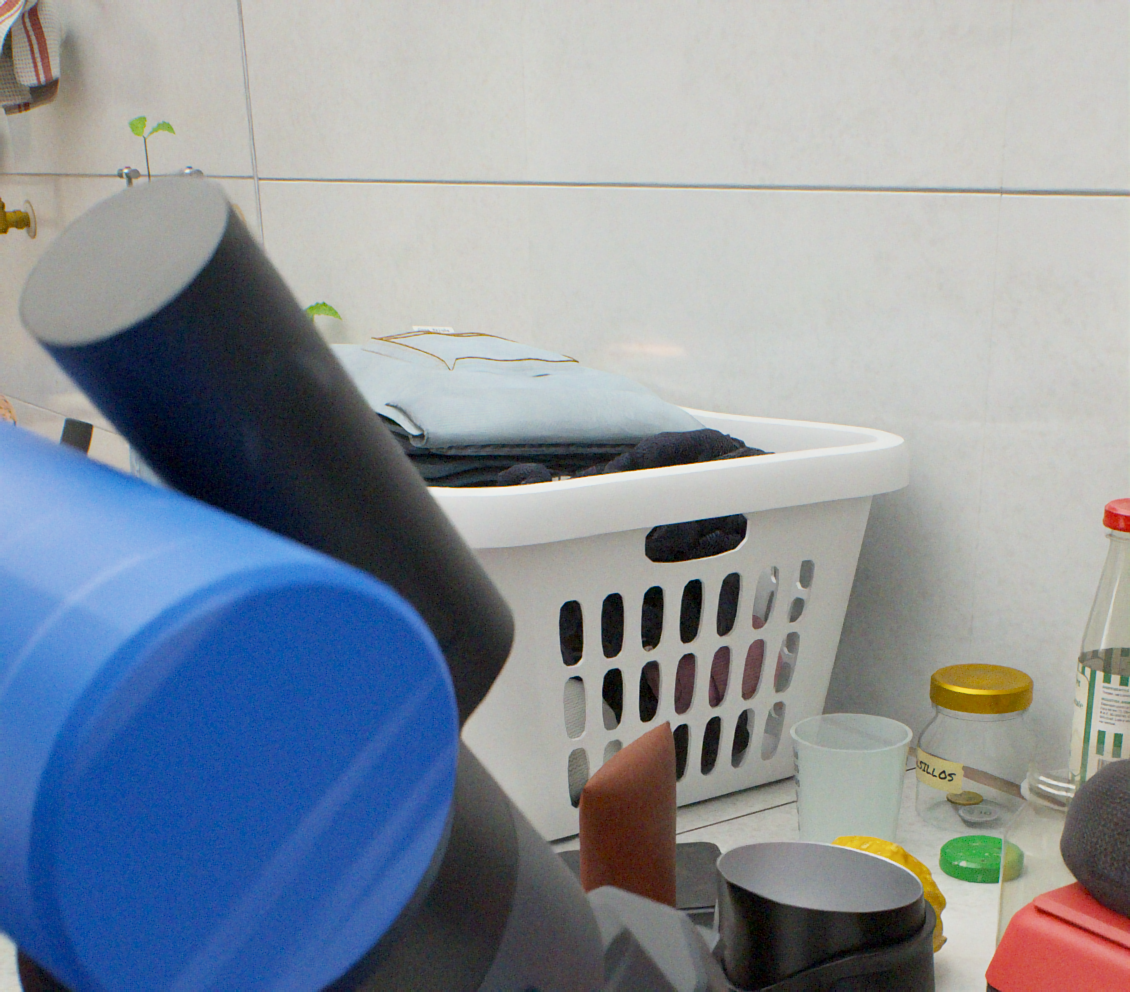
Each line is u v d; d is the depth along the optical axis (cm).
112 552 20.0
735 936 67.3
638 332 126.5
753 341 116.1
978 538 103.4
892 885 71.8
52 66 221.1
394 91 146.8
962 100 96.3
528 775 94.0
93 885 19.4
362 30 148.7
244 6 166.1
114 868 19.5
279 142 166.9
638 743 61.2
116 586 19.4
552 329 135.7
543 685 91.6
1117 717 88.5
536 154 131.7
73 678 18.7
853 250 106.2
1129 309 90.5
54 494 21.5
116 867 19.5
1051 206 93.0
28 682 19.0
